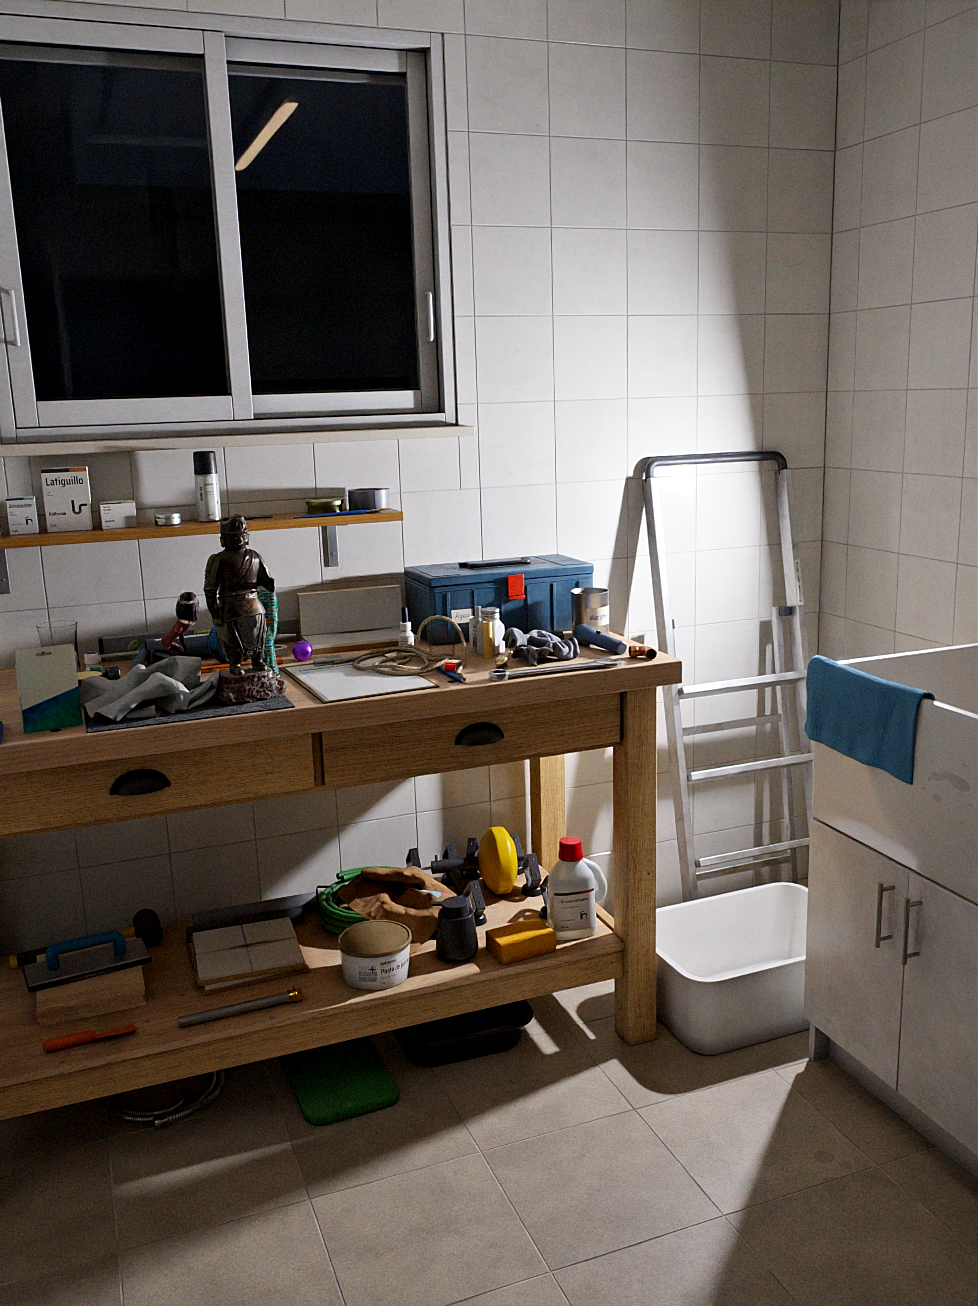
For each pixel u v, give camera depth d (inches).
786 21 109.56
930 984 79.95
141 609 98.73
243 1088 94.73
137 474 96.40
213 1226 79.01
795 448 119.56
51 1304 72.50
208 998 90.30
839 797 87.36
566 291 106.96
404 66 99.01
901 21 103.89
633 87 105.35
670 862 124.36
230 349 97.35
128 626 98.62
